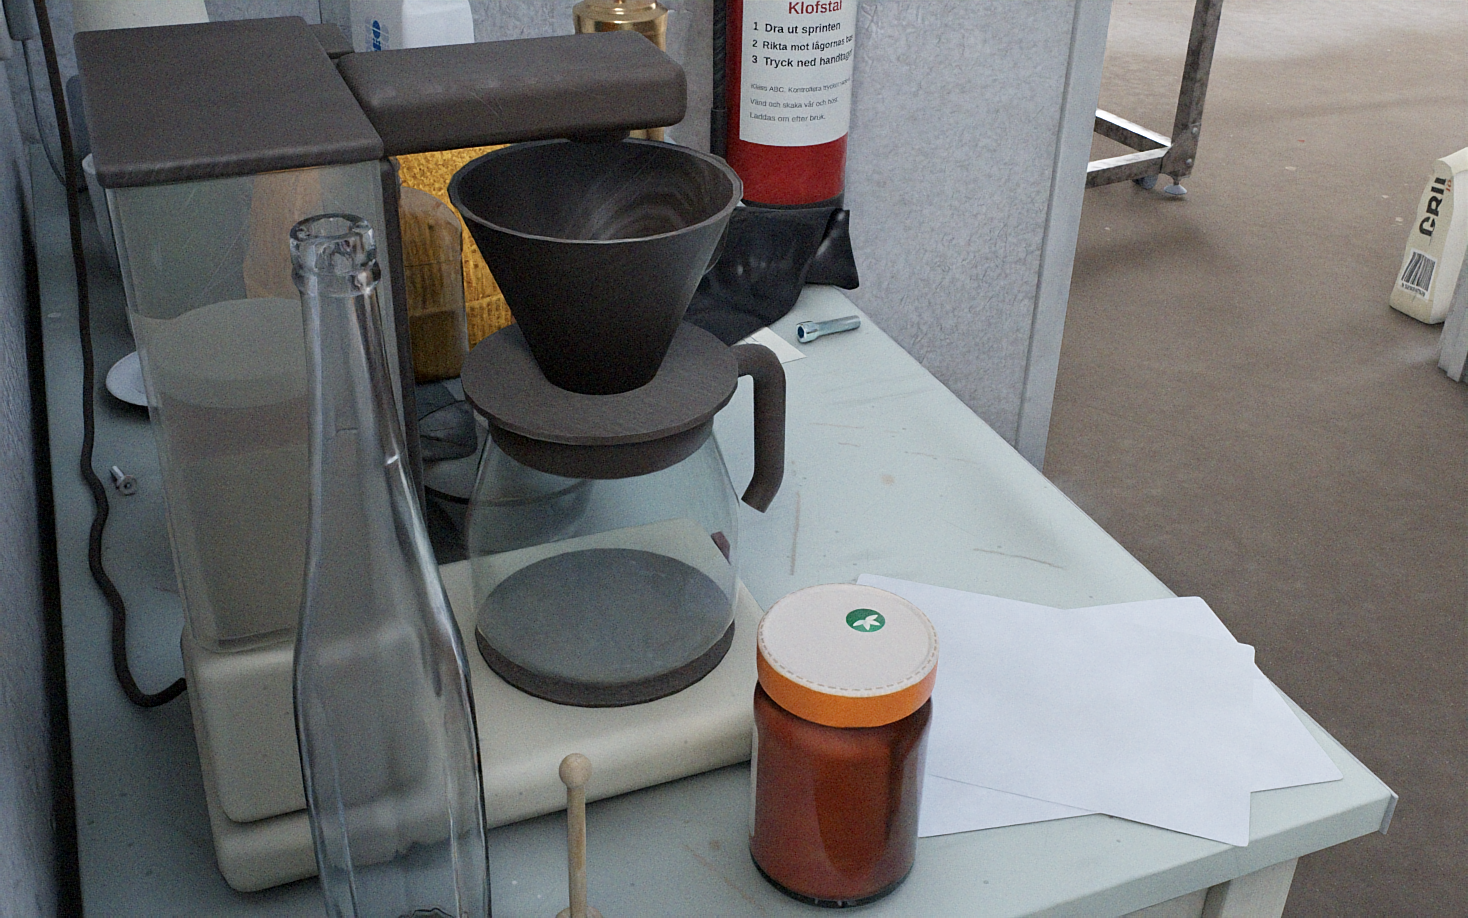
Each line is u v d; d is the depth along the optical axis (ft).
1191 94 10.810
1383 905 5.366
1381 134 12.646
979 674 2.536
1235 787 2.321
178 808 2.224
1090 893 2.141
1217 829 2.246
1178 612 2.706
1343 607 6.893
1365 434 8.272
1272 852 2.274
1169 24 15.438
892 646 1.970
